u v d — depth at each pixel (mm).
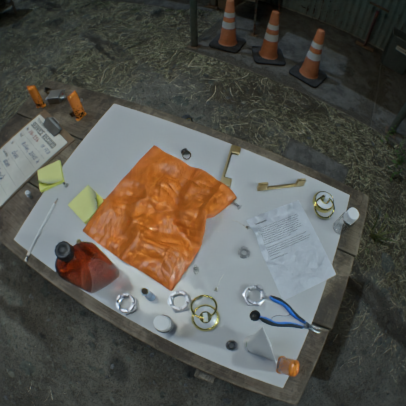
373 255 1472
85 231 672
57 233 674
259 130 1859
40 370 1179
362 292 1380
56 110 870
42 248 655
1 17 3185
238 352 557
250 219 692
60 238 668
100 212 687
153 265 629
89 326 1311
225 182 728
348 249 657
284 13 2683
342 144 1824
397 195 1650
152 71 2143
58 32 2593
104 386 1172
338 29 2598
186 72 2130
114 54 2283
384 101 2057
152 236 656
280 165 762
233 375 534
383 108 2014
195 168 743
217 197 678
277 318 588
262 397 1158
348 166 1743
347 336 1277
